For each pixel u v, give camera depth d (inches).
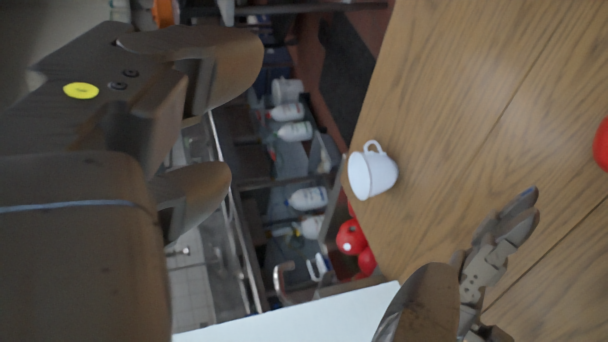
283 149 167.26
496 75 21.30
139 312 2.24
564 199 18.56
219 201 7.03
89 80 3.61
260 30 174.32
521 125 20.24
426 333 4.00
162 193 5.99
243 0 208.26
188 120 5.21
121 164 2.85
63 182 2.56
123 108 3.58
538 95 19.11
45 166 2.60
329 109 136.93
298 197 124.74
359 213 39.12
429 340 3.95
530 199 15.73
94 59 3.89
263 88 171.16
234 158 127.27
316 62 143.28
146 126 3.70
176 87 4.12
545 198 19.50
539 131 19.32
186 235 137.19
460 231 25.66
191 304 122.96
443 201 26.86
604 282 17.28
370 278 35.86
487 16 21.32
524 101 19.89
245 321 30.36
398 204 32.22
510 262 22.11
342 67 123.36
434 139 26.88
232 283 126.60
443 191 26.72
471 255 15.46
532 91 19.39
